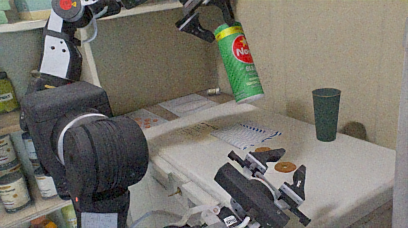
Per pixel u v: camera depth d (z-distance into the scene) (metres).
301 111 1.257
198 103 1.479
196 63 1.687
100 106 0.583
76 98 0.562
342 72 1.066
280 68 1.285
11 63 1.278
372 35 0.956
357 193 0.740
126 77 1.515
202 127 1.182
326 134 0.958
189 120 1.263
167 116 1.423
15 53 1.277
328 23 1.059
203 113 1.314
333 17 1.039
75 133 0.453
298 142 0.989
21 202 1.159
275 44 1.272
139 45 1.512
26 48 1.291
